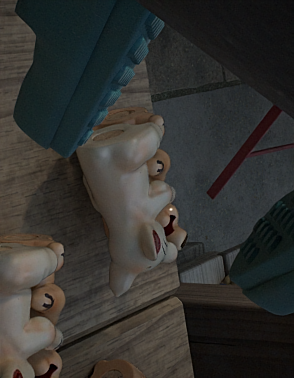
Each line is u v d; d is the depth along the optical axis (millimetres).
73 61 105
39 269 323
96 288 415
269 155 1996
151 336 444
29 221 385
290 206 132
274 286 127
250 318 569
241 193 1910
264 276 128
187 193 1767
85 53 102
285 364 558
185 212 1759
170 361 455
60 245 344
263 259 125
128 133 373
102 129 390
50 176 395
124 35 95
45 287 348
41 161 391
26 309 329
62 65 108
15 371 317
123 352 428
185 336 465
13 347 325
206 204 1813
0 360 323
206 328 594
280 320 554
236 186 1896
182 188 1755
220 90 1862
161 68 1716
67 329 400
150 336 443
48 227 393
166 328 453
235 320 577
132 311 438
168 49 1733
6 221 375
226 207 1866
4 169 375
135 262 382
